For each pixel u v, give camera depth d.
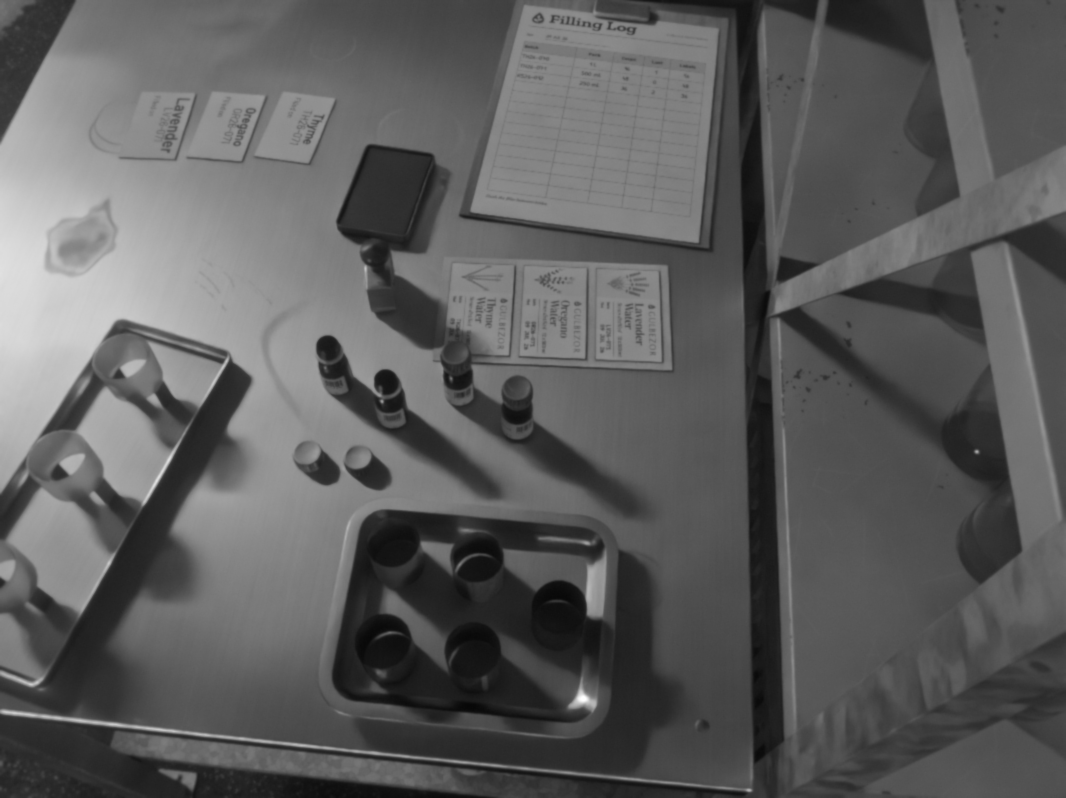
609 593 0.678
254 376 0.789
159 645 0.675
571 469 0.749
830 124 0.916
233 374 0.789
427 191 0.893
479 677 0.622
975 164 0.417
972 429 0.749
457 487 0.740
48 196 0.885
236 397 0.778
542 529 0.710
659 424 0.771
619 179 0.897
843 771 0.542
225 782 1.432
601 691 0.644
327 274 0.843
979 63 0.434
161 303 0.825
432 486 0.741
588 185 0.893
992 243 0.393
